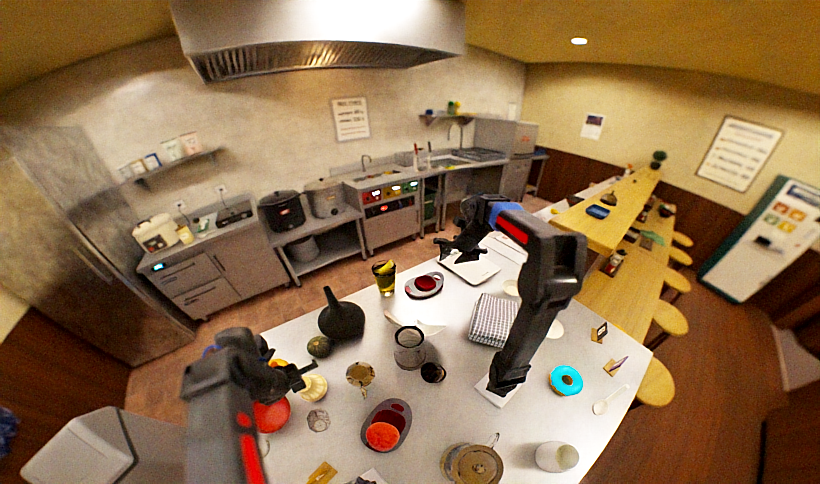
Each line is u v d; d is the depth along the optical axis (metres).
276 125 1.563
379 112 1.947
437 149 2.608
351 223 2.287
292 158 1.828
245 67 1.129
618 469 0.662
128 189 1.155
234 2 0.494
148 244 1.111
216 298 1.594
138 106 0.885
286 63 1.256
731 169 1.056
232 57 0.907
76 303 0.788
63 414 0.545
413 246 2.453
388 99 1.892
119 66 0.648
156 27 0.570
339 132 1.881
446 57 1.335
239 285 1.660
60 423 0.500
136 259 1.155
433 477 0.351
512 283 0.787
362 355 0.616
